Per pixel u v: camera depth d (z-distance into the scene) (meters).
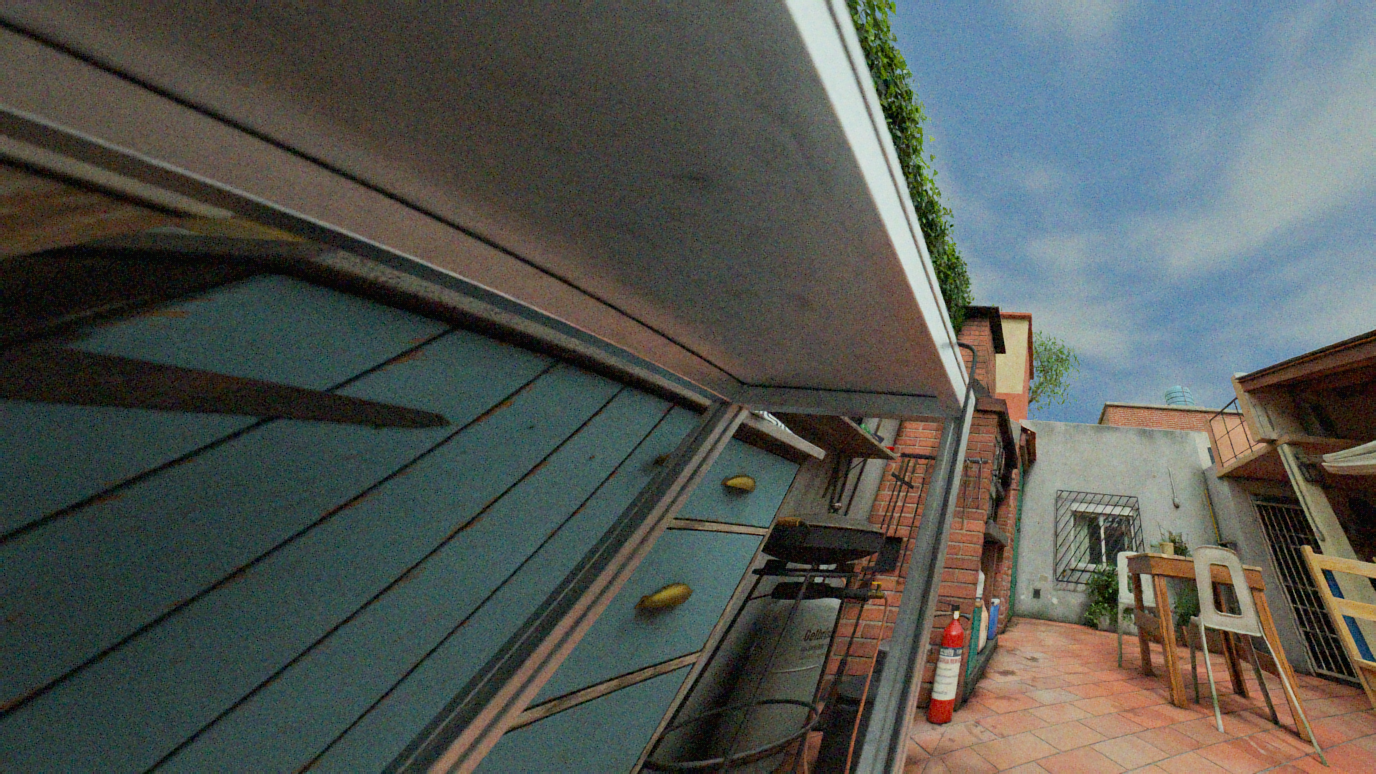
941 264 3.392
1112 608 5.149
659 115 0.245
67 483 0.383
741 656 1.491
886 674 0.398
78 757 0.407
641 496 0.521
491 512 0.534
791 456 1.052
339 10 0.229
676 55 0.216
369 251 0.337
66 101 0.272
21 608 0.383
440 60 0.240
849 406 0.603
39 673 0.391
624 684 0.721
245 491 0.424
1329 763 2.056
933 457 2.621
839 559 1.238
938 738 1.570
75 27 0.262
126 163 0.286
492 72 0.240
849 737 1.251
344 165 0.315
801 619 1.471
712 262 0.364
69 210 0.346
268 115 0.289
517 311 0.401
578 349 0.567
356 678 0.485
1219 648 4.599
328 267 0.427
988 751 1.508
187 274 0.420
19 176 0.339
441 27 0.226
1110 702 2.221
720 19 0.199
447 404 0.496
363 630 0.481
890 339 0.463
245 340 0.416
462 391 0.503
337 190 0.318
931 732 1.614
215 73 0.270
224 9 0.240
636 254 0.365
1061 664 2.928
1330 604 1.768
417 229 0.342
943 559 0.483
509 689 0.423
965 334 4.039
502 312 0.506
